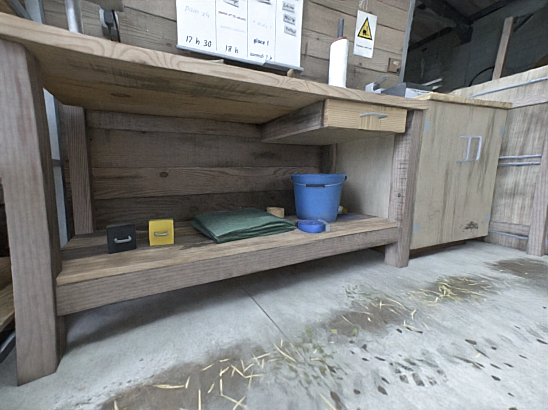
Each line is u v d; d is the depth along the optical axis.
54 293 0.541
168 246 0.777
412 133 1.017
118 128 0.975
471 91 1.532
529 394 0.523
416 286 0.930
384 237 1.042
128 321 0.717
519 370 0.581
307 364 0.557
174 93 0.748
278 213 1.200
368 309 0.771
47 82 0.660
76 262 0.642
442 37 6.786
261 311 0.759
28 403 0.493
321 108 0.836
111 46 0.511
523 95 1.361
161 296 0.856
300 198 1.131
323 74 1.451
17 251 0.498
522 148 1.366
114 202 1.038
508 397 0.514
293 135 1.014
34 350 0.532
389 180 1.202
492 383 0.543
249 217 0.935
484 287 0.944
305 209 1.114
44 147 0.520
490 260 1.217
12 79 0.469
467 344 0.647
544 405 0.500
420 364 0.574
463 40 6.299
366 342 0.630
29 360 0.530
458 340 0.658
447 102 1.114
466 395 0.511
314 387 0.503
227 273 0.730
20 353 0.522
